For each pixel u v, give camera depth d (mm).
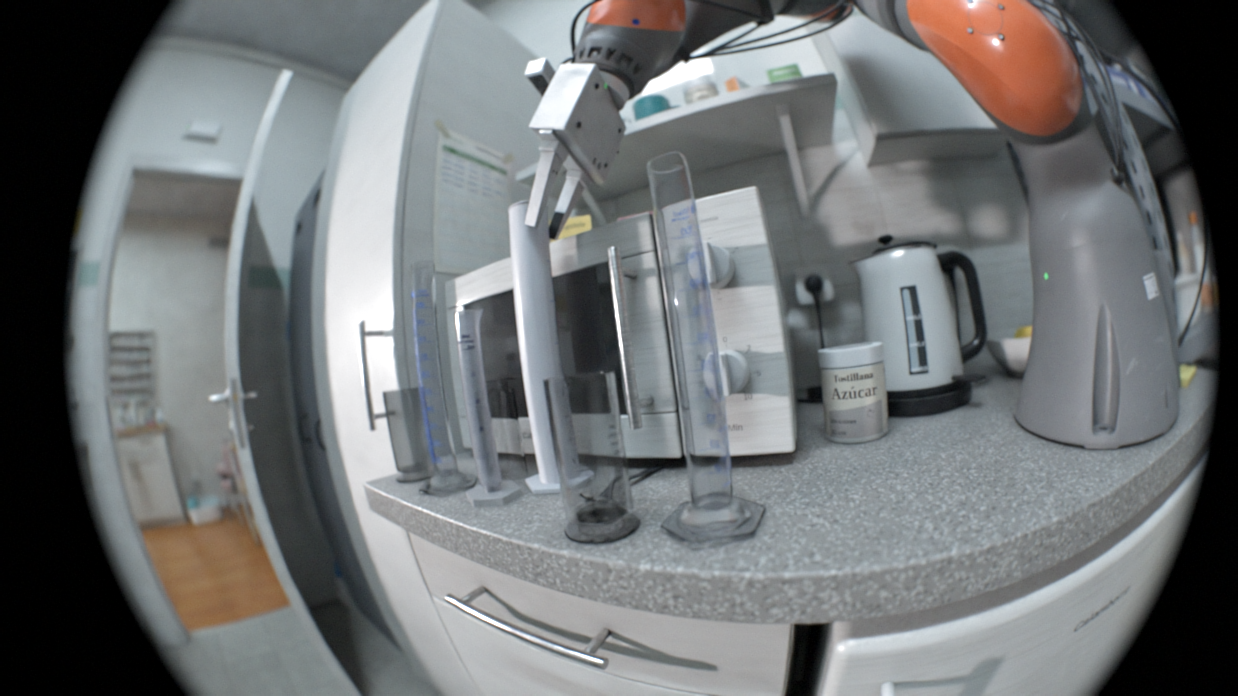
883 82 471
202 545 767
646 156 690
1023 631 75
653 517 255
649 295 365
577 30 935
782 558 169
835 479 257
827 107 518
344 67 1197
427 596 379
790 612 151
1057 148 149
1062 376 152
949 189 548
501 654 318
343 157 625
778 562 166
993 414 267
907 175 590
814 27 570
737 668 200
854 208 648
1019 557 92
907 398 369
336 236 600
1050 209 158
